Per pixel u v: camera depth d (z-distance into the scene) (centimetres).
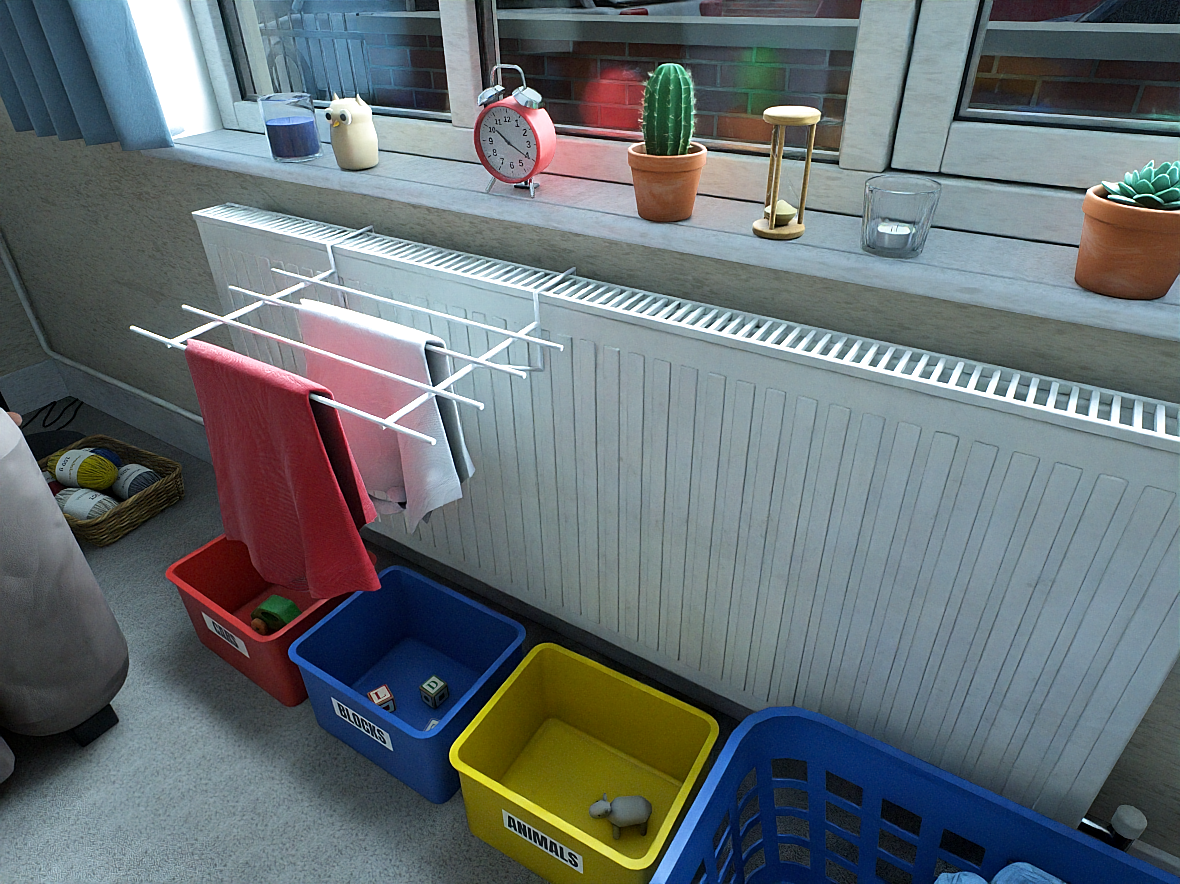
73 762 115.9
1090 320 65.4
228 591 138.8
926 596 79.0
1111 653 71.1
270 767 114.4
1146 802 87.8
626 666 129.3
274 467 84.7
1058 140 73.9
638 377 86.4
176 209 142.2
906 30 75.6
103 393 201.1
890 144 82.5
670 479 91.6
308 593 145.6
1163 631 67.4
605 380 89.4
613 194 96.9
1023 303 67.6
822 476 79.1
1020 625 74.9
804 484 81.2
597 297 88.9
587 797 108.9
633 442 91.6
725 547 91.4
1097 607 69.4
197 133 138.6
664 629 105.5
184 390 176.5
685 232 83.3
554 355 92.5
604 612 111.2
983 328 73.3
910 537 76.7
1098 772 77.9
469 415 106.5
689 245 83.2
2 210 185.3
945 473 71.4
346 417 95.9
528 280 92.7
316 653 116.8
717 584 95.1
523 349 94.5
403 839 104.6
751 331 82.2
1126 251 62.4
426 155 117.9
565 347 90.5
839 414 74.6
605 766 113.1
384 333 86.2
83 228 166.3
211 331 156.5
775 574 89.0
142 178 143.6
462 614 121.8
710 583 96.2
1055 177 75.4
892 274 72.7
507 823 96.7
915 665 84.0
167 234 148.1
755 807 107.4
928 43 76.0
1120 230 61.9
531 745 116.3
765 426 80.1
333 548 84.1
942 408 69.0
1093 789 79.2
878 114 80.4
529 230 98.3
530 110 91.8
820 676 92.7
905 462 73.1
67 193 162.8
